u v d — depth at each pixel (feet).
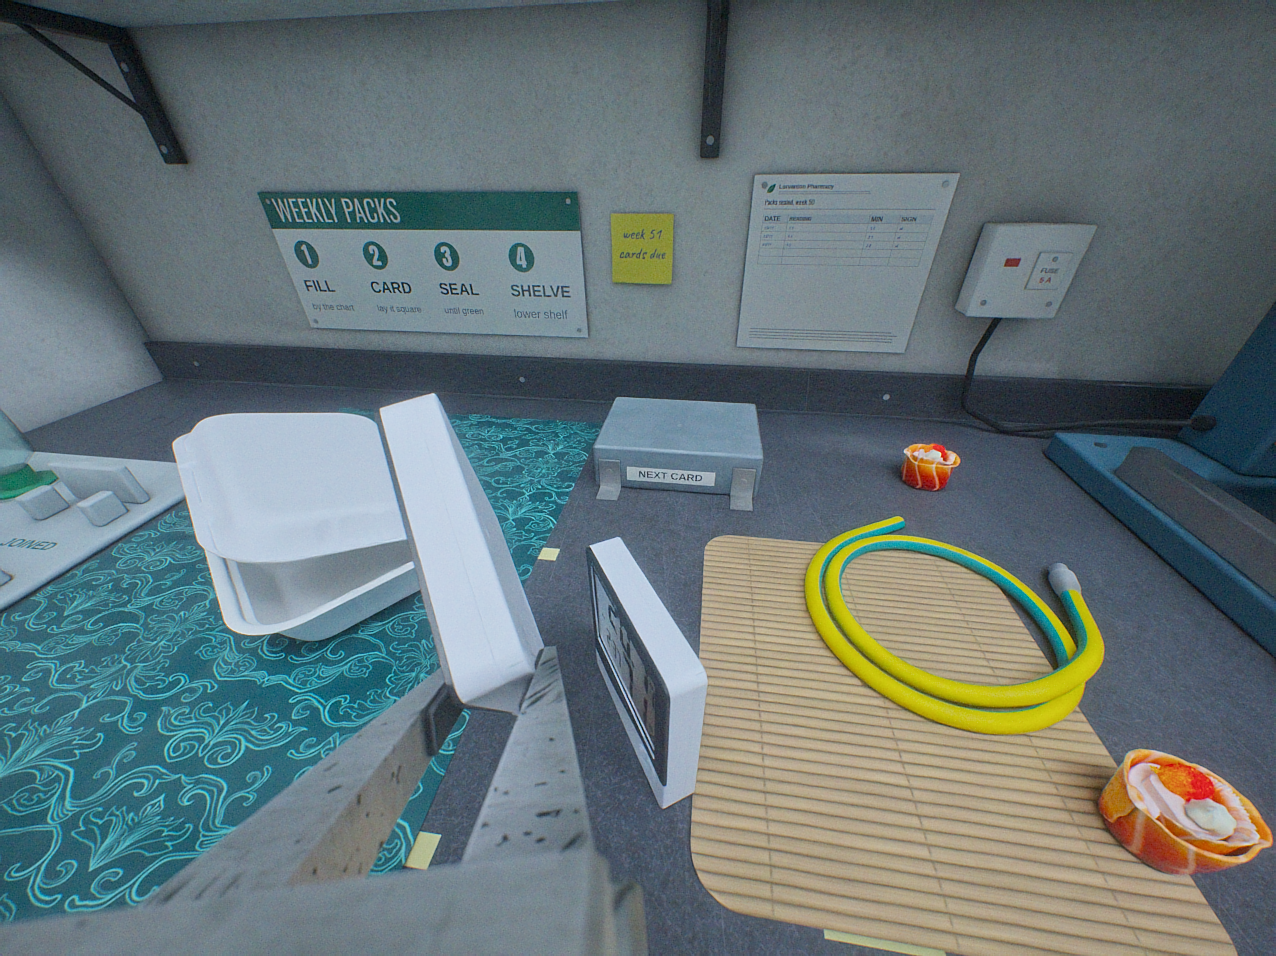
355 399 2.252
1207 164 1.482
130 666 1.029
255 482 0.992
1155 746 0.879
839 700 0.949
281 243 2.030
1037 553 1.320
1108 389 1.849
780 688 0.972
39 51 1.768
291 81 1.707
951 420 1.999
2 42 1.768
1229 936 0.661
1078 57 1.392
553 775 0.275
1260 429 1.413
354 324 2.195
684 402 1.802
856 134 1.564
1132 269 1.663
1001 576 1.188
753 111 1.568
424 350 2.237
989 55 1.416
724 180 1.688
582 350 2.124
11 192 1.911
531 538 1.383
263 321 2.273
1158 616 1.132
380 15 1.567
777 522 1.444
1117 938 0.654
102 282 2.216
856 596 1.179
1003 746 0.871
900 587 1.203
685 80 1.549
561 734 0.317
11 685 0.999
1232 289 1.654
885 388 1.972
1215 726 0.909
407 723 0.348
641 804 0.805
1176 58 1.365
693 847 0.745
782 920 0.675
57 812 0.796
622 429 1.618
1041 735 0.888
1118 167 1.516
